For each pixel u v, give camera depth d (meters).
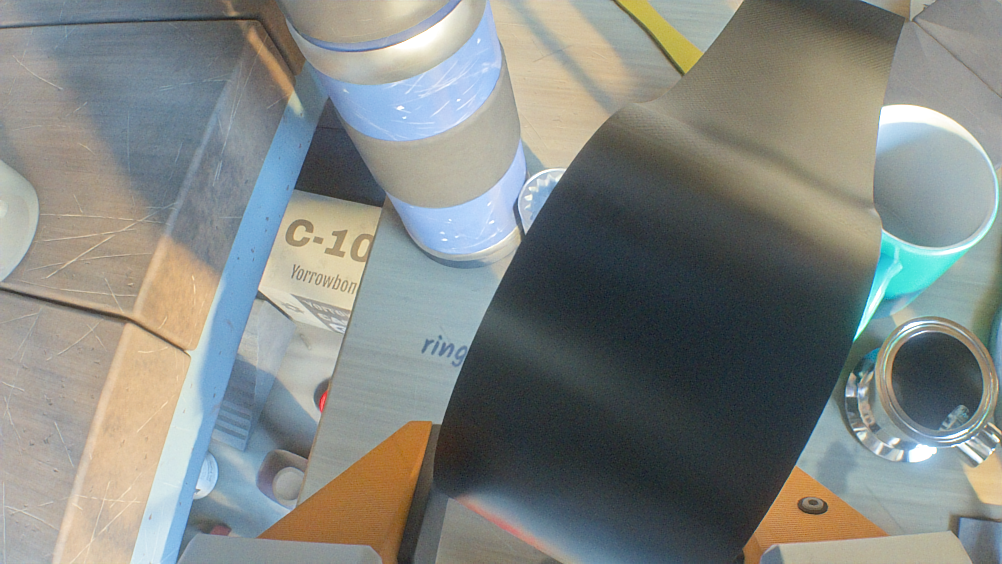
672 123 0.088
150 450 0.377
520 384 0.075
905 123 0.315
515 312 0.074
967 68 0.394
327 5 0.220
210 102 0.395
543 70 0.461
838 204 0.080
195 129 0.389
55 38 0.449
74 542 0.321
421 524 0.086
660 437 0.070
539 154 0.438
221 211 0.412
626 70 0.451
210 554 0.069
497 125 0.310
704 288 0.071
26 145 0.414
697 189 0.077
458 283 0.415
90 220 0.379
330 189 1.125
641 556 0.075
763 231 0.073
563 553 0.084
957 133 0.300
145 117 0.401
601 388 0.072
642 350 0.070
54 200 0.391
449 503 0.370
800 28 0.139
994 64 0.392
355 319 0.418
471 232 0.372
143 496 0.374
